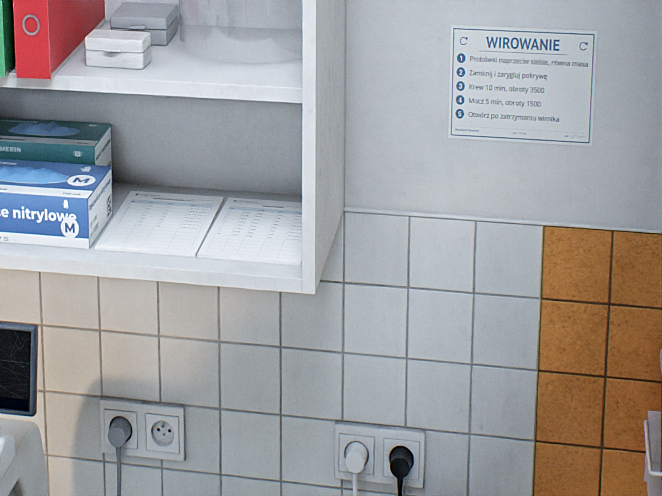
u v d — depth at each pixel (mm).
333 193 2298
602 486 2434
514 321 2406
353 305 2463
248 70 2187
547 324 2394
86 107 2484
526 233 2369
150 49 2232
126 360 2582
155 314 2549
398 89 2374
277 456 2556
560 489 2451
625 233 2333
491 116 2348
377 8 2353
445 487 2497
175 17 2356
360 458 2479
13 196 2269
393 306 2448
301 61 2220
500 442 2457
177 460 2589
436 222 2399
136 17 2307
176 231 2300
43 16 2152
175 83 2150
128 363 2582
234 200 2405
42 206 2261
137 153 2481
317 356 2498
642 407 2389
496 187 2372
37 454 2490
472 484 2485
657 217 2324
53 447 2653
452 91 2353
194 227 2312
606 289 2360
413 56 2356
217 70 2191
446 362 2450
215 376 2549
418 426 2484
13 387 2310
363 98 2390
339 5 2283
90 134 2425
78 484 2658
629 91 2291
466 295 2415
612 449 2417
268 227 2305
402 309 2445
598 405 2405
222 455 2579
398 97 2377
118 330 2573
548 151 2340
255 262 2203
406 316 2448
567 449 2433
